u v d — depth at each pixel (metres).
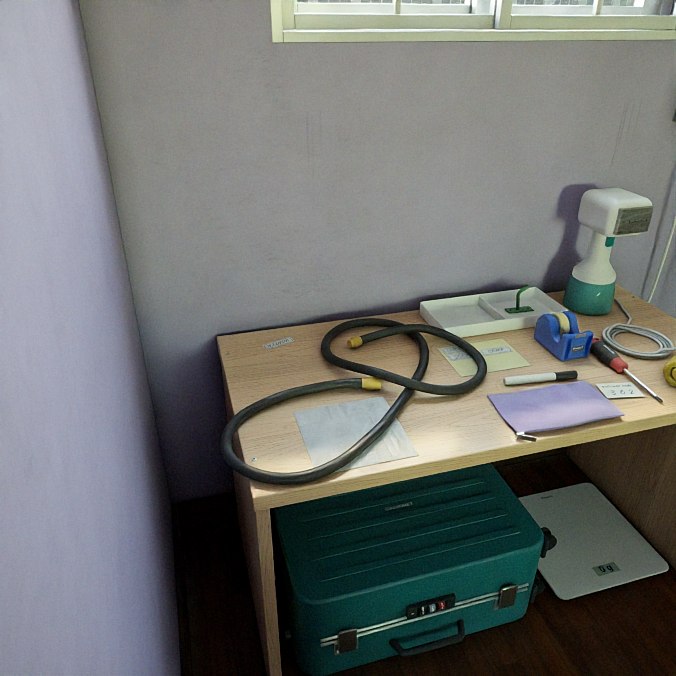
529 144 1.246
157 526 1.003
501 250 1.354
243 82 1.030
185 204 1.100
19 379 0.326
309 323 1.299
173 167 1.063
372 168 1.172
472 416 0.995
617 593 1.328
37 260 0.406
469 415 0.997
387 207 1.221
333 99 1.087
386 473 0.878
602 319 1.310
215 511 1.462
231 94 1.034
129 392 0.860
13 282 0.340
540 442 0.946
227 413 1.288
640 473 1.454
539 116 1.222
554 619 1.270
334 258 1.241
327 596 1.055
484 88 1.160
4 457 0.284
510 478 1.651
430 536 1.176
